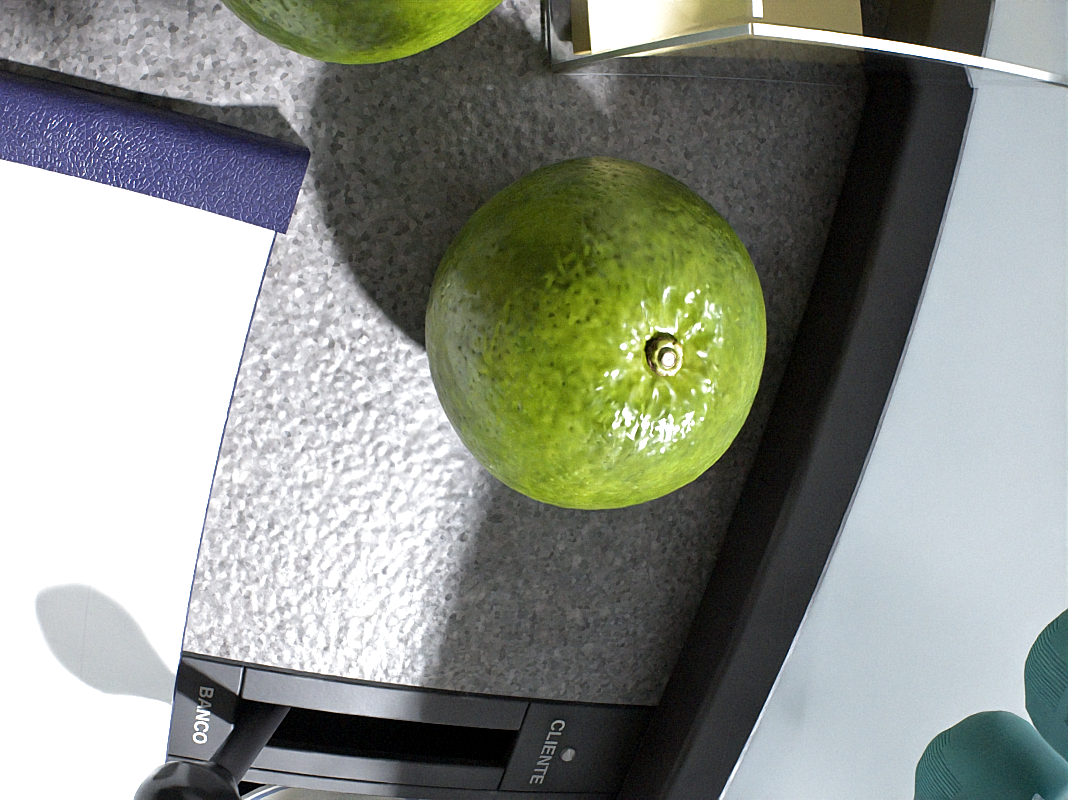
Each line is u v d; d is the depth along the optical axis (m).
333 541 0.222
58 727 0.201
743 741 0.261
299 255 0.199
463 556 0.236
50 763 0.202
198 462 0.197
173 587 0.203
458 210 0.209
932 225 0.230
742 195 0.234
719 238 0.166
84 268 0.175
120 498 0.193
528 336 0.156
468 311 0.163
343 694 0.236
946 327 0.227
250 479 0.210
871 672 0.225
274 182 0.178
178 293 0.185
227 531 0.211
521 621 0.248
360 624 0.231
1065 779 0.078
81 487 0.188
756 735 0.262
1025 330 0.200
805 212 0.243
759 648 0.251
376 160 0.199
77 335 0.179
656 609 0.264
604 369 0.155
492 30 0.199
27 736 0.198
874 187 0.229
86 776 0.207
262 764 0.233
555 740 0.266
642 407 0.158
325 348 0.207
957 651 0.199
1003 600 0.190
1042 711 0.074
